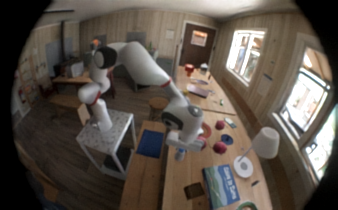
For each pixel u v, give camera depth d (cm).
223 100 143.8
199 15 254.9
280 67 80.8
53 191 48.0
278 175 62.8
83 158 112.3
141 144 105.4
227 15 184.0
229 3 115.3
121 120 88.2
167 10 251.1
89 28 265.5
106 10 205.0
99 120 69.1
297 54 50.5
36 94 145.9
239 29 164.9
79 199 66.8
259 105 122.7
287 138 66.9
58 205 37.7
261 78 119.3
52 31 133.5
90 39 295.2
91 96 54.2
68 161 98.2
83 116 154.0
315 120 37.0
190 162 67.3
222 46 263.3
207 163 67.7
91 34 283.0
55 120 142.4
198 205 44.4
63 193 60.3
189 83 169.6
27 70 91.0
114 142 70.0
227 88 225.1
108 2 143.8
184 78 184.0
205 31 287.6
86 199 71.4
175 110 45.8
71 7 89.1
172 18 269.2
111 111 94.6
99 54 32.4
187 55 343.3
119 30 289.7
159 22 278.6
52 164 80.2
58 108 145.6
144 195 67.5
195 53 336.8
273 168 73.5
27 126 91.4
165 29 293.3
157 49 334.3
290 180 46.0
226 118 109.8
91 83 54.4
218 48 293.5
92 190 83.9
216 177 54.7
